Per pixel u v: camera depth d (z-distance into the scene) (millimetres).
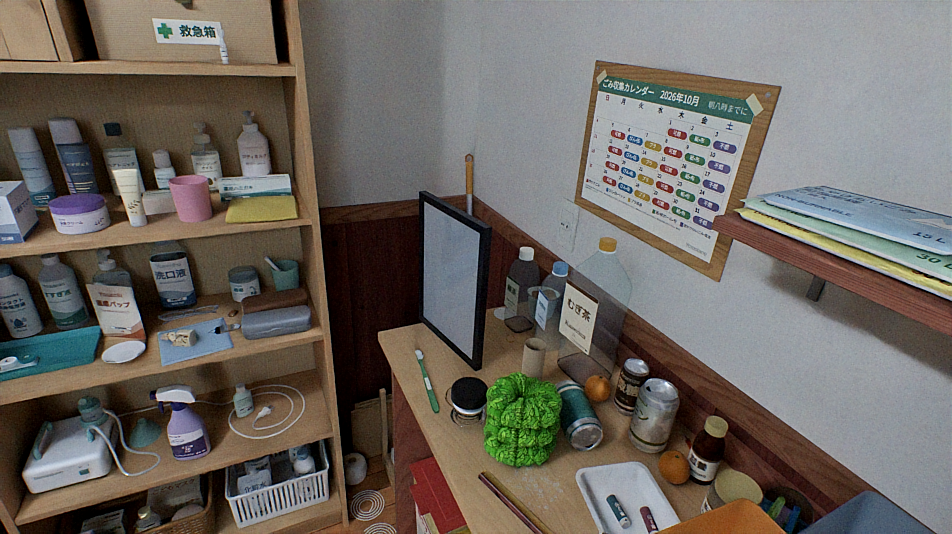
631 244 989
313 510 1534
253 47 962
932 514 588
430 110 1464
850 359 646
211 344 1179
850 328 640
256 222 1062
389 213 1530
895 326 594
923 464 589
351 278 1581
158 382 1431
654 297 953
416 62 1386
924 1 525
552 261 1231
